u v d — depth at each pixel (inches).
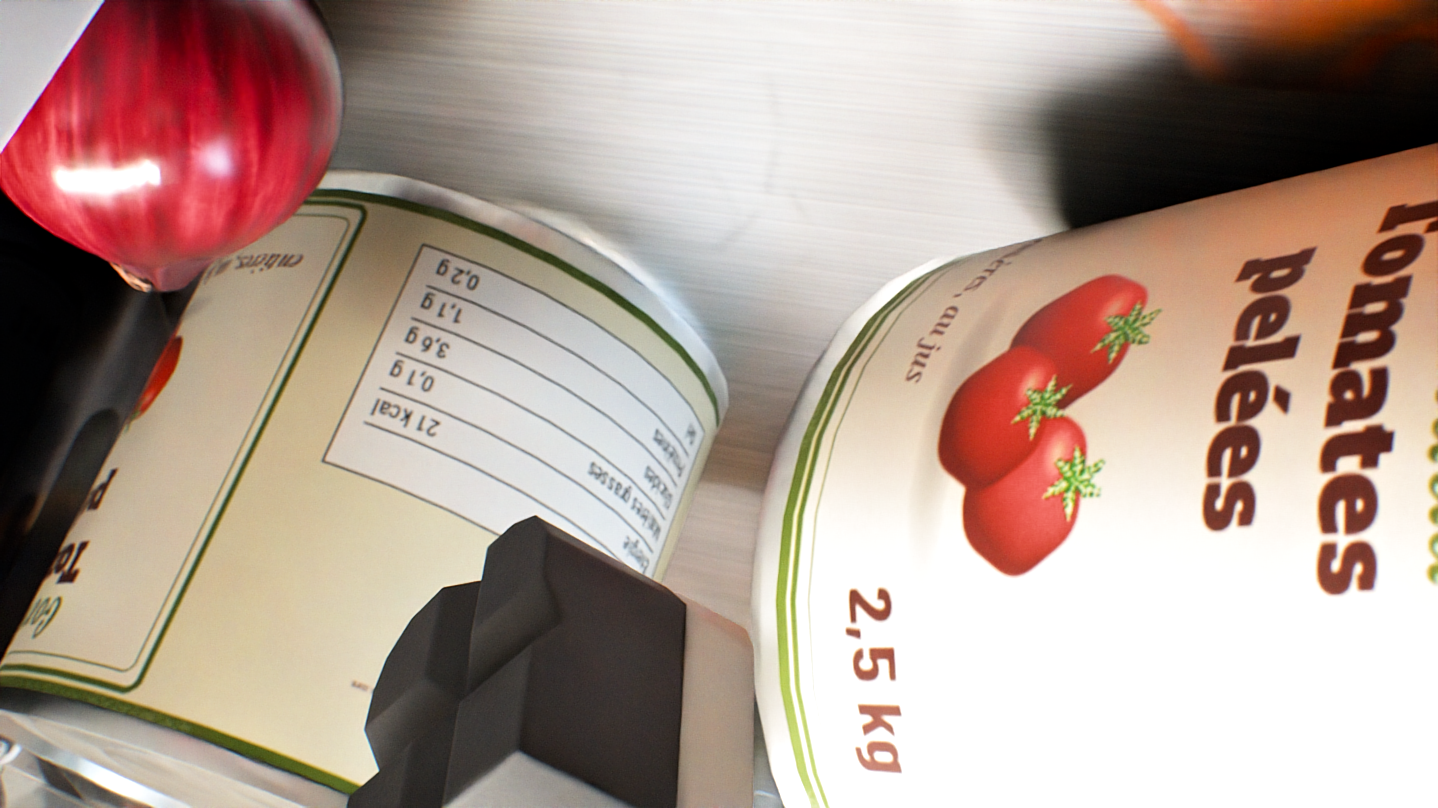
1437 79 11.16
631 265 17.23
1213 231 10.53
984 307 11.54
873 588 10.93
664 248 16.68
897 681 10.73
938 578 10.51
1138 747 9.40
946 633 10.42
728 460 21.09
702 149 14.83
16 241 18.87
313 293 16.64
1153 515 9.39
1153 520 9.38
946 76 12.81
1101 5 11.56
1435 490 8.16
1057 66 12.29
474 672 3.55
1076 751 9.73
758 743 18.23
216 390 16.43
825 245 15.63
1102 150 13.01
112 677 15.06
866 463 11.33
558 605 3.40
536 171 16.13
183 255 13.59
